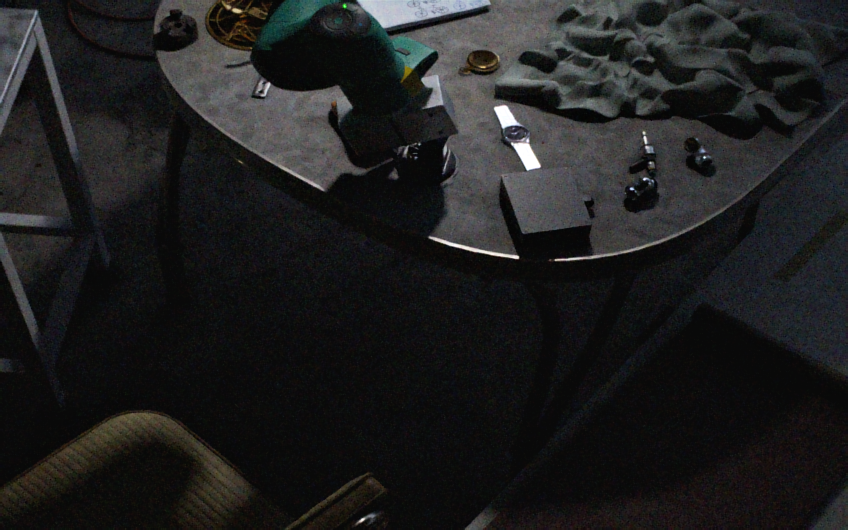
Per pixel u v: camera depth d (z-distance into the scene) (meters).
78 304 2.926
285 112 2.241
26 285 2.953
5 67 2.242
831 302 2.417
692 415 2.261
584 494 2.173
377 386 2.821
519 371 2.848
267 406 2.789
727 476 2.196
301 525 1.708
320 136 2.212
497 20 2.374
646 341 2.363
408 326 2.909
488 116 2.244
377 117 2.040
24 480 2.181
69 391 2.801
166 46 2.324
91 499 2.159
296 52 1.919
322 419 2.774
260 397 2.801
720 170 2.186
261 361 2.851
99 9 3.447
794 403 2.277
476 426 2.771
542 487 2.179
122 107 3.256
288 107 2.248
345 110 2.064
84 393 2.799
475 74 2.299
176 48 2.321
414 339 2.890
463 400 2.806
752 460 2.214
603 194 2.153
